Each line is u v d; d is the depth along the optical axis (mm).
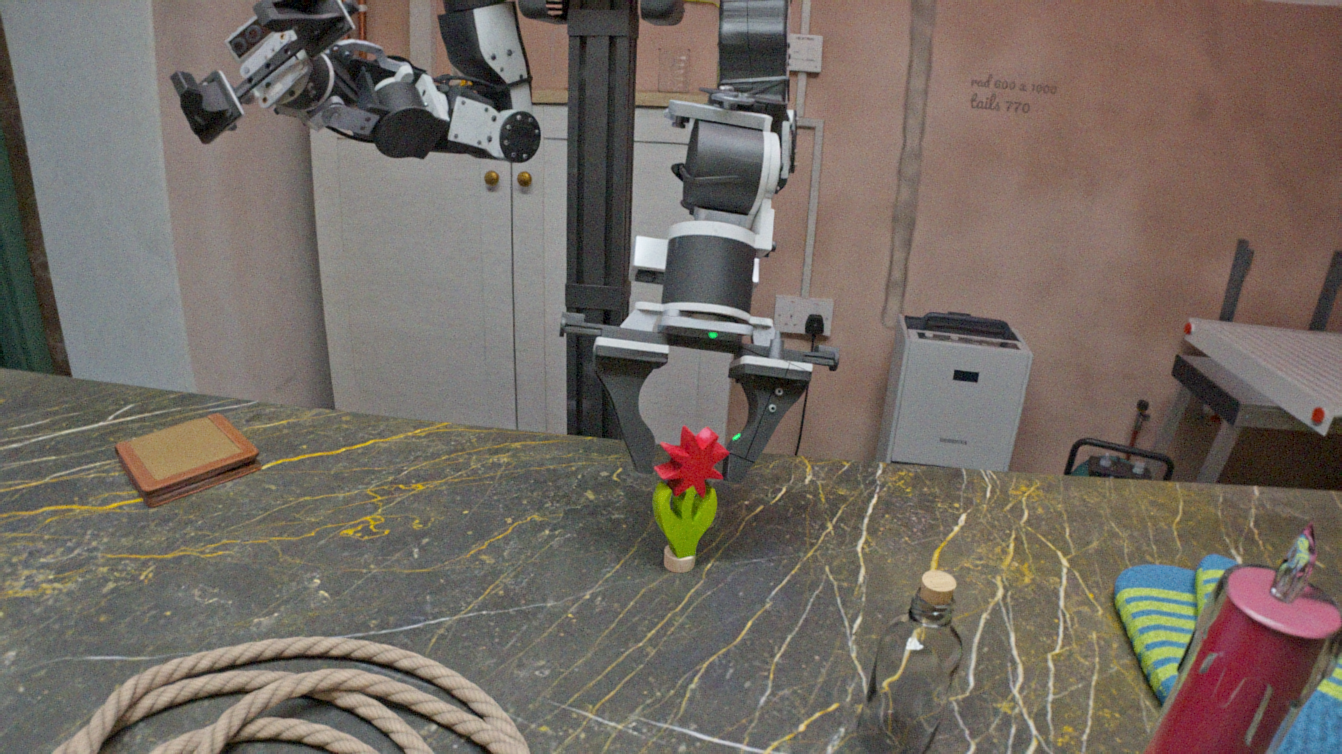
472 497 568
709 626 443
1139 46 1611
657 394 1794
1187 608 410
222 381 1593
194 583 445
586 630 437
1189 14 1561
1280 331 1700
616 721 371
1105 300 1850
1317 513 549
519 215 1680
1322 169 1627
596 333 472
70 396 695
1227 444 1449
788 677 403
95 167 1353
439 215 1714
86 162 1352
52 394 697
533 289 1737
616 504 568
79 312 1487
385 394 1903
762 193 474
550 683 395
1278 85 1579
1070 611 448
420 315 1810
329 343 1867
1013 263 1859
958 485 603
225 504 535
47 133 1341
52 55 1278
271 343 1779
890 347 1990
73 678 354
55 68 1287
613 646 425
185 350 1473
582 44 746
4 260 1405
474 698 368
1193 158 1680
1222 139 1649
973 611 453
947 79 1727
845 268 1934
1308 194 1654
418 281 1780
